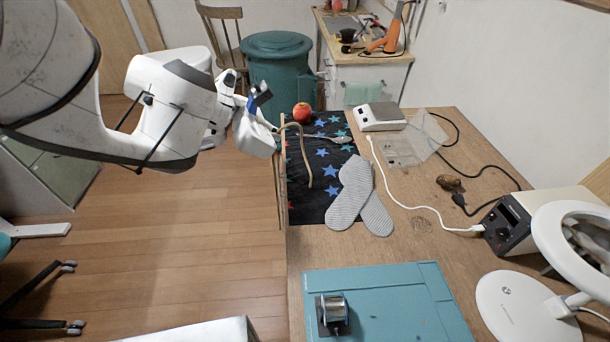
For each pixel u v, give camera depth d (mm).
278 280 1262
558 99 677
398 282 524
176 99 370
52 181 1391
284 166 770
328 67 1597
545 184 724
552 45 684
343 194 682
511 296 488
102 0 2002
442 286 519
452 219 638
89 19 2085
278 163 879
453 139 867
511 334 447
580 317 483
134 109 2365
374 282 524
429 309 488
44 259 1332
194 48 1685
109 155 291
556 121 685
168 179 1740
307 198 681
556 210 318
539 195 525
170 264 1317
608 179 550
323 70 2673
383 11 1766
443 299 498
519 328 451
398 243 590
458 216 644
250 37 1596
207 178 1749
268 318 1142
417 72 1370
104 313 1153
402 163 782
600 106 588
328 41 1541
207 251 1369
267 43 1451
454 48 1069
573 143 647
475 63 958
